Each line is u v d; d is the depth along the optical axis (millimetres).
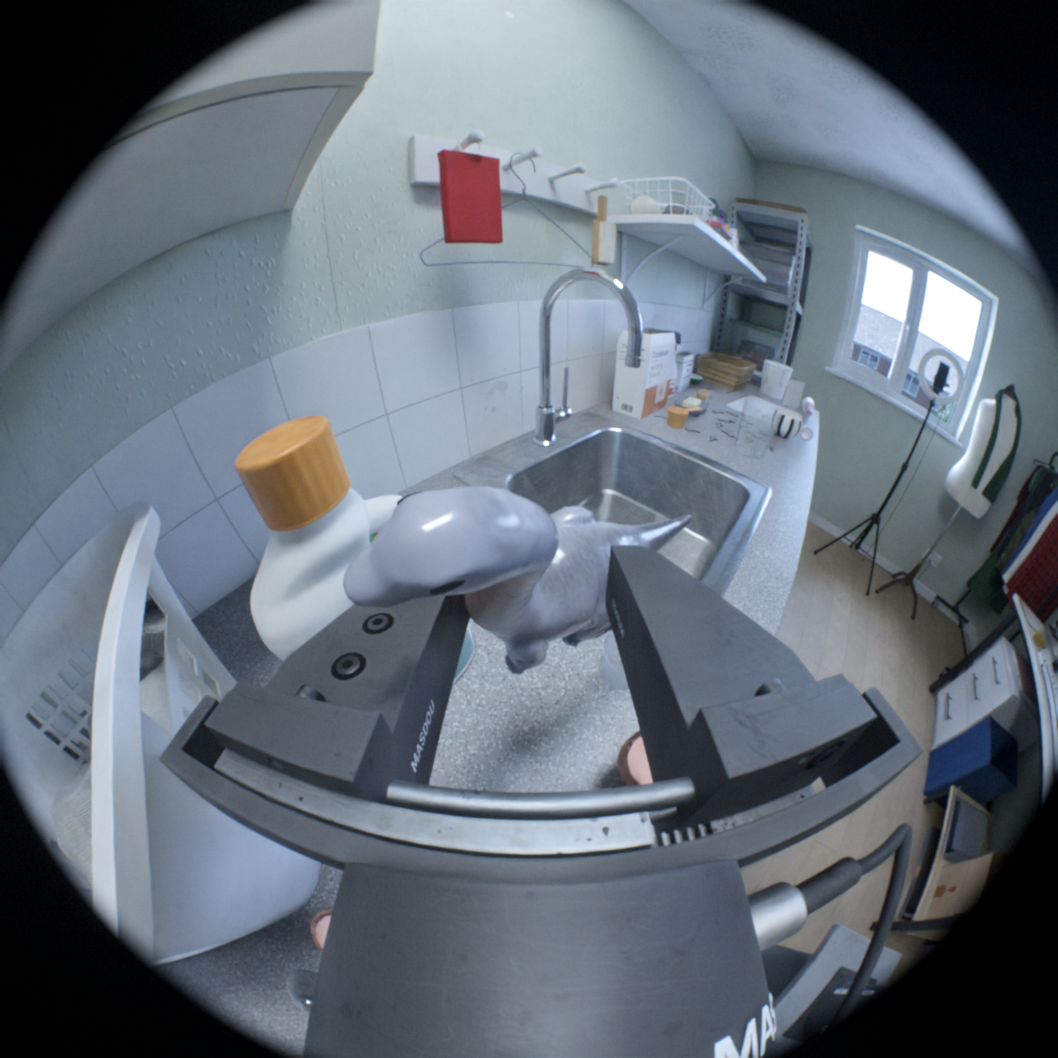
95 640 119
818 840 529
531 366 641
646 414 810
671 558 662
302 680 54
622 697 294
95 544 119
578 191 431
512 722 279
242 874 64
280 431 140
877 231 550
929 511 1061
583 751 256
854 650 1090
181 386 225
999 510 563
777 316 1373
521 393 662
